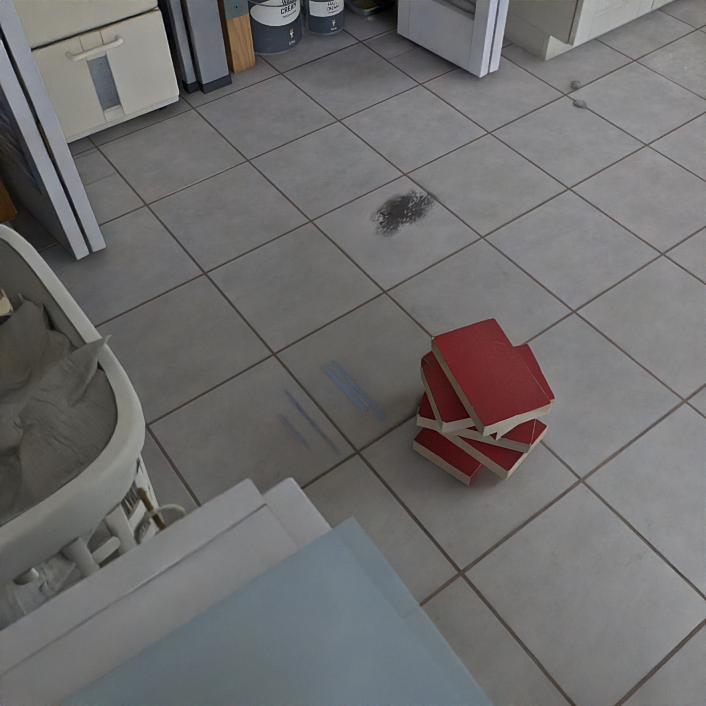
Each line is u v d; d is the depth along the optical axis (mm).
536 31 1884
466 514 1128
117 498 579
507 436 1123
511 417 1052
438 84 1848
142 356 1321
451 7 1792
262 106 1794
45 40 1484
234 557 336
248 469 1178
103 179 1626
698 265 1453
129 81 1647
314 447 1202
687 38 1971
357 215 1549
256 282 1432
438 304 1394
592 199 1576
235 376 1294
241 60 1867
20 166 1380
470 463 1153
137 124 1751
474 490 1153
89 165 1656
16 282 712
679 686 976
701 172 1629
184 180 1623
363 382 1282
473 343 1135
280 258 1472
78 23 1501
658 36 1979
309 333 1353
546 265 1456
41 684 303
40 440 573
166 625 317
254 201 1579
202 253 1482
